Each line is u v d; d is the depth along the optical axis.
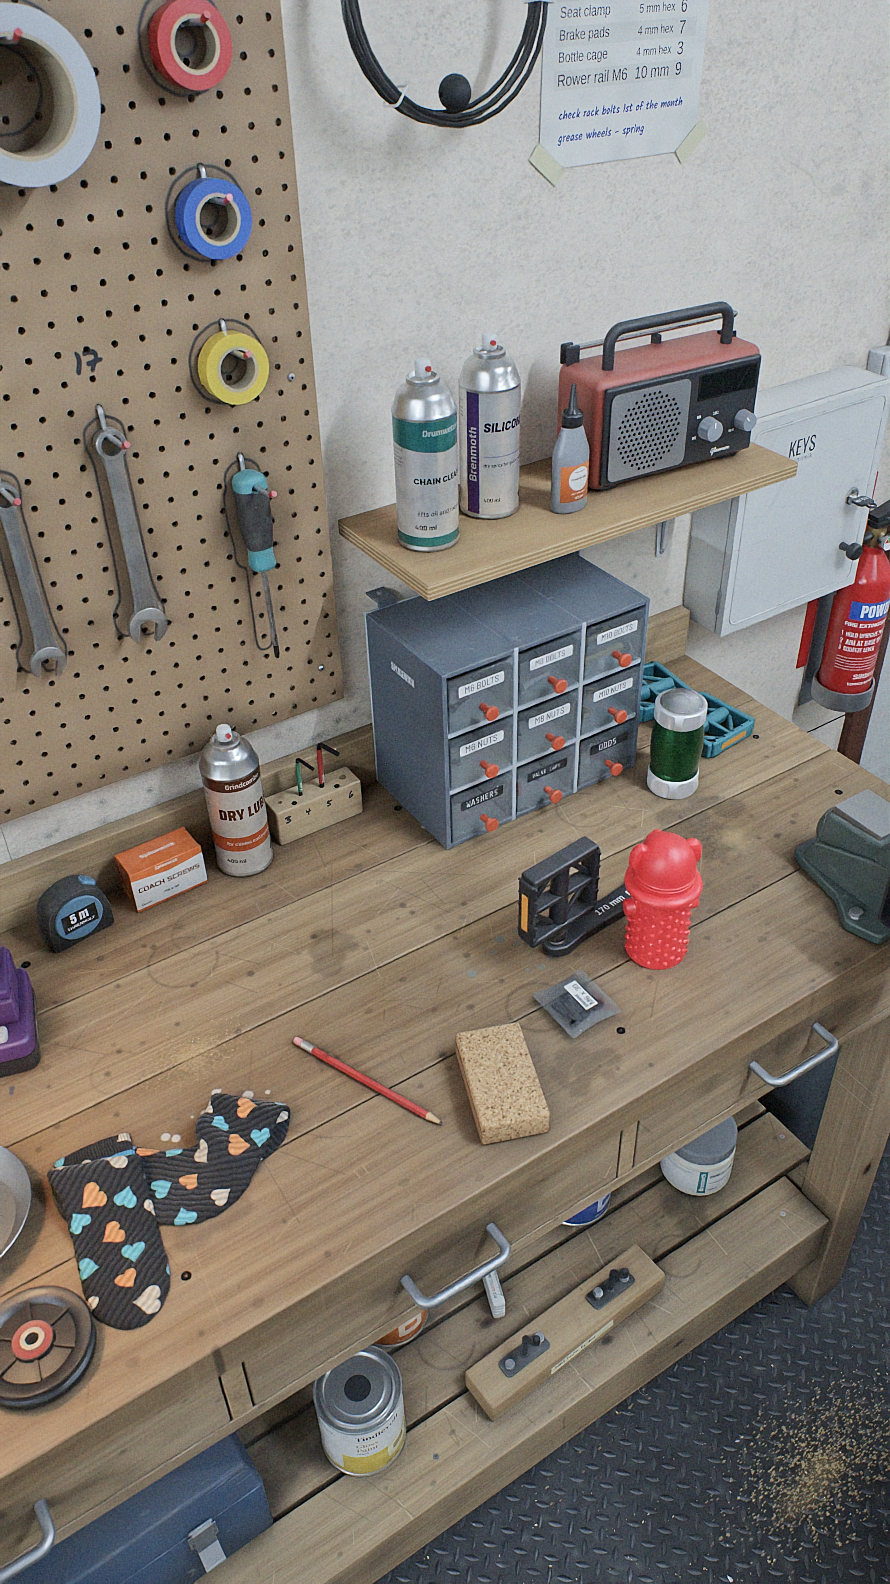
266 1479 1.474
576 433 1.243
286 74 1.008
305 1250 0.992
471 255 1.222
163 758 1.298
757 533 1.576
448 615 1.336
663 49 1.221
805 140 1.386
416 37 1.078
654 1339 1.602
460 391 1.217
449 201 1.178
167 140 0.985
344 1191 1.035
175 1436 1.026
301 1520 1.437
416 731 1.339
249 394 1.109
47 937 1.257
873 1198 2.023
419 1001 1.204
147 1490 1.321
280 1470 1.482
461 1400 1.544
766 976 1.220
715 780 1.477
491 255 1.235
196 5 0.924
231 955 1.260
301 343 1.140
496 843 1.392
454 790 1.339
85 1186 1.020
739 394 1.337
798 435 1.521
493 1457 1.489
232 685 1.299
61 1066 1.149
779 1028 1.203
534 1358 1.544
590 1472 1.692
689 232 1.361
